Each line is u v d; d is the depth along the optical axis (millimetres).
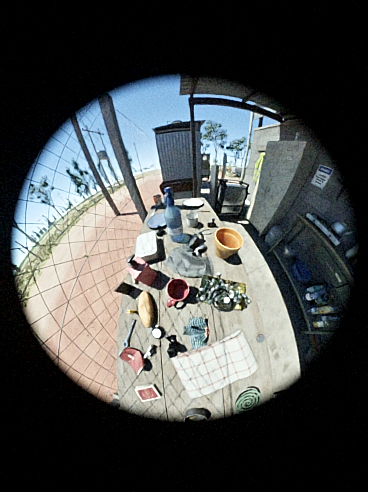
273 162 657
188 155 1498
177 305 320
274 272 989
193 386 99
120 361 148
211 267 414
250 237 1491
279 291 798
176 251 485
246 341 180
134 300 334
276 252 995
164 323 274
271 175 800
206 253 473
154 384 103
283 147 390
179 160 1593
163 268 435
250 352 149
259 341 168
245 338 189
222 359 160
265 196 1079
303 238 719
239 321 248
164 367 157
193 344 205
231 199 1516
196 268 407
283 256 930
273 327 547
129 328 251
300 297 519
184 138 1159
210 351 186
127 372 122
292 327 444
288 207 868
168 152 1406
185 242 534
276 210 949
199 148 1361
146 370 142
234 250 330
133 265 278
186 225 639
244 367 115
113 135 276
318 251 356
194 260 410
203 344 207
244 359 134
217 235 419
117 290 284
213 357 169
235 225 1740
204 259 441
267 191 976
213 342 214
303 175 412
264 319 645
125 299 334
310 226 417
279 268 1008
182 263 444
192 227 613
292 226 662
